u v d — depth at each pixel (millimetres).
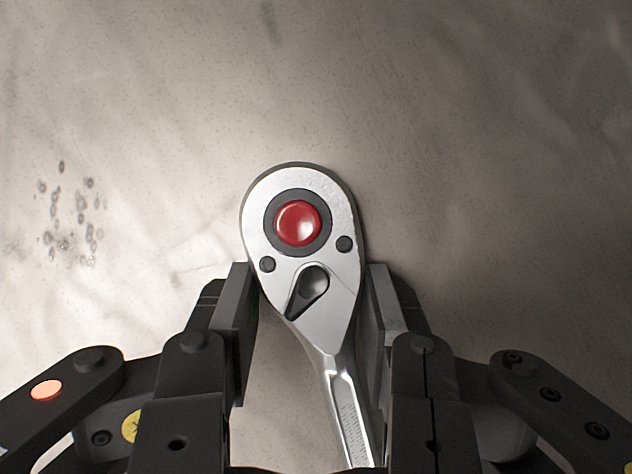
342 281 120
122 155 144
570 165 146
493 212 146
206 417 69
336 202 118
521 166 146
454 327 147
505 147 146
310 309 122
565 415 77
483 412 88
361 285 123
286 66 144
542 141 146
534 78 145
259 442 148
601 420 76
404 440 65
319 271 118
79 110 144
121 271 146
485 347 148
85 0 143
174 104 144
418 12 144
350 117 145
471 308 147
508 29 144
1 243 145
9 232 145
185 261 146
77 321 146
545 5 144
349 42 144
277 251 118
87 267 145
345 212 118
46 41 143
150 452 63
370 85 144
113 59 143
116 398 86
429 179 146
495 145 145
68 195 145
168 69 144
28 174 144
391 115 145
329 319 122
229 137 144
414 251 146
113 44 143
